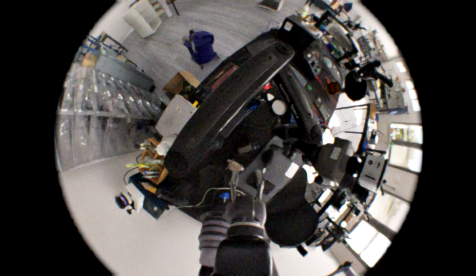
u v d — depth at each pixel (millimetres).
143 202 244
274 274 107
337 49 325
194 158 113
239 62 362
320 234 422
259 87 109
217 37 955
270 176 426
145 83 766
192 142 108
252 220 87
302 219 533
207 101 106
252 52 309
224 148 401
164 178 387
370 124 483
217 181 415
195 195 418
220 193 423
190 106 290
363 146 474
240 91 106
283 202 724
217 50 992
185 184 396
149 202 245
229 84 106
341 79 392
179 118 290
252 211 83
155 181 330
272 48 102
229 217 96
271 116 399
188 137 108
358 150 524
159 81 981
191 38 596
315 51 340
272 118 400
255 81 107
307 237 377
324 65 382
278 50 102
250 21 925
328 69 384
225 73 352
